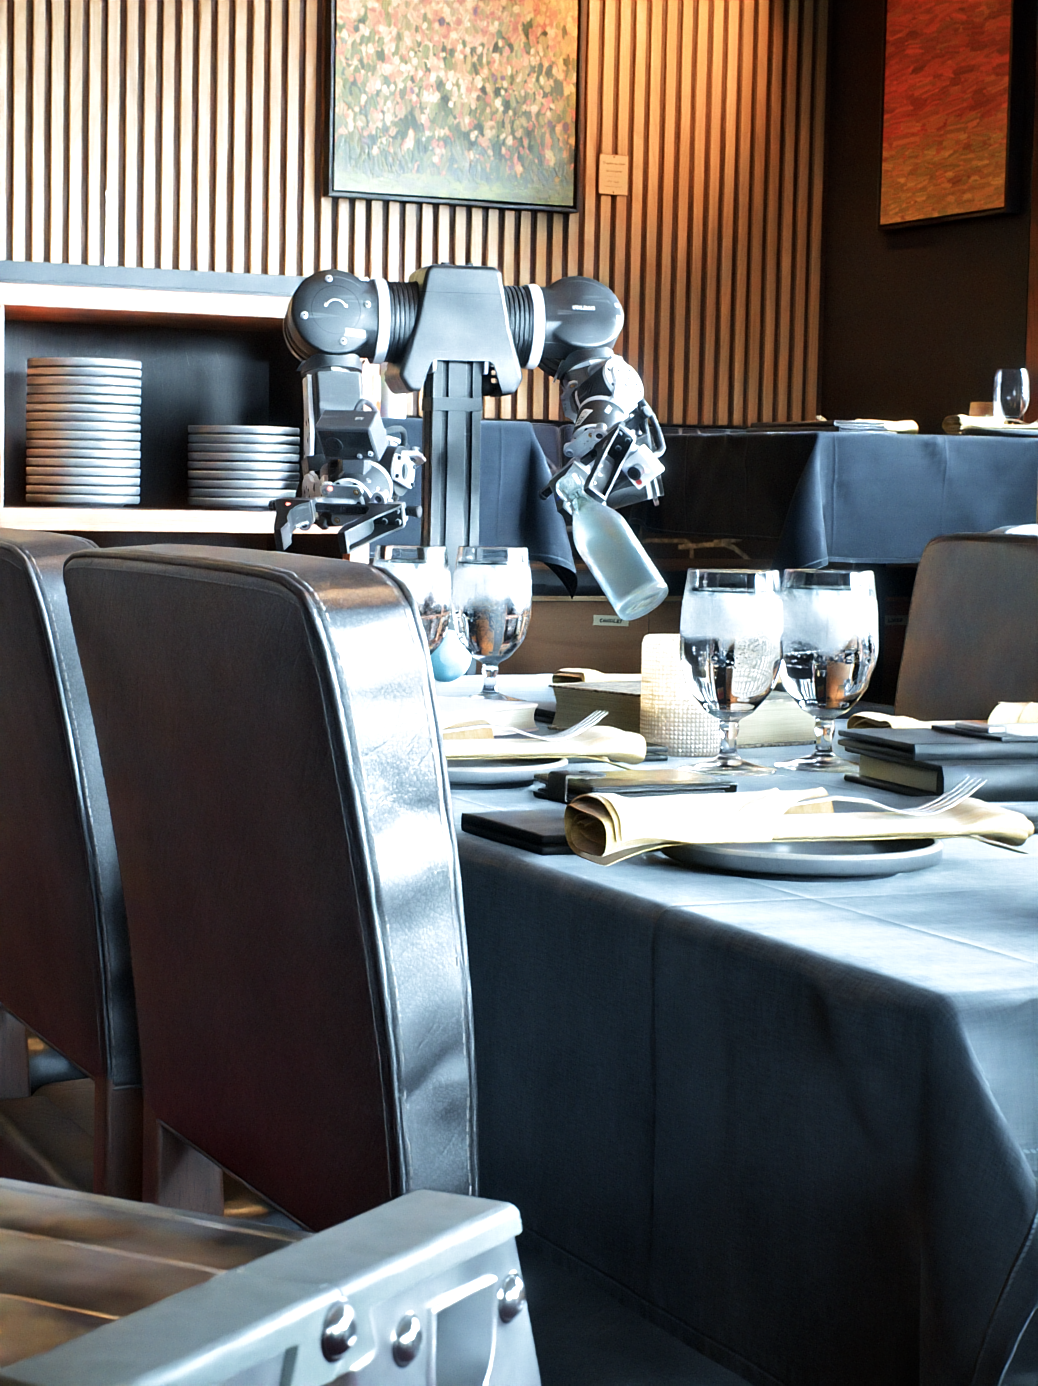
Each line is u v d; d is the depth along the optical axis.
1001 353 6.434
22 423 4.119
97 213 6.319
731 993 1.370
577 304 3.292
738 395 7.062
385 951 1.338
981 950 1.326
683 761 2.221
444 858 1.344
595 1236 1.522
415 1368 0.720
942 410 6.666
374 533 2.892
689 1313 1.420
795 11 7.042
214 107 6.430
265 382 4.275
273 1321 0.654
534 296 3.278
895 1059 1.233
